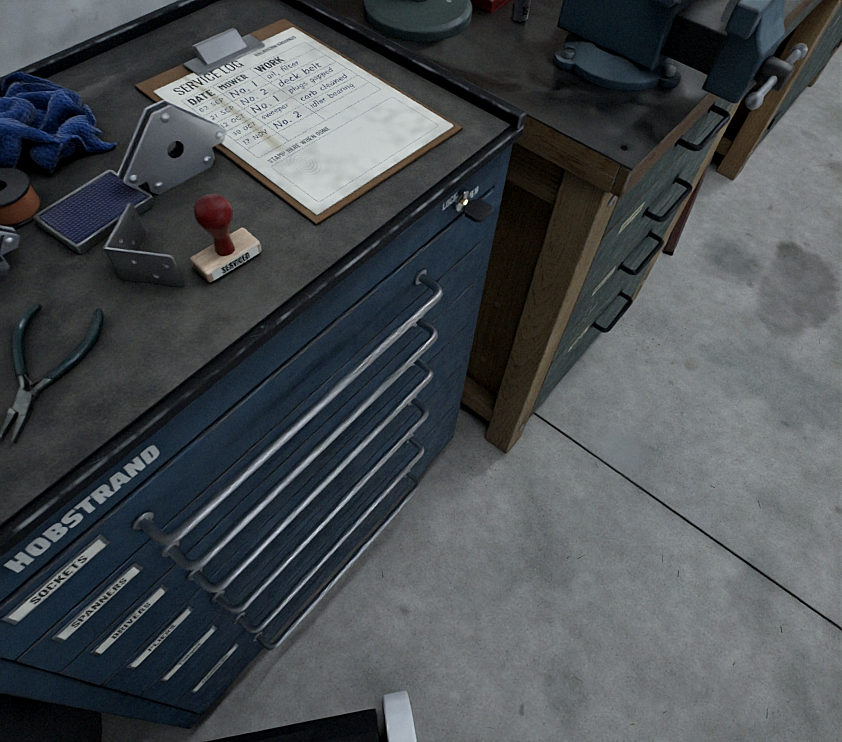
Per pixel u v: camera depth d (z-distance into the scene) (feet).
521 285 3.851
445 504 4.795
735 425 5.357
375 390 2.426
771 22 2.489
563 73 2.911
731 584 4.592
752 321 6.023
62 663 1.933
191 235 1.930
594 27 2.836
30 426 1.540
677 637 4.360
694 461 5.139
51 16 2.417
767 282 6.324
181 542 2.106
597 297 4.201
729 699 4.162
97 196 1.947
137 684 2.498
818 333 5.990
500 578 4.509
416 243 2.251
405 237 2.156
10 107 2.030
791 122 7.908
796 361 5.785
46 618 1.724
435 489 4.858
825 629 4.455
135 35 2.507
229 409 1.895
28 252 1.851
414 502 4.788
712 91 2.686
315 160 2.135
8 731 2.775
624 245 3.884
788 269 6.446
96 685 2.248
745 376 5.653
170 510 1.927
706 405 5.452
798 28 5.832
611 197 2.878
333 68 2.445
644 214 3.766
